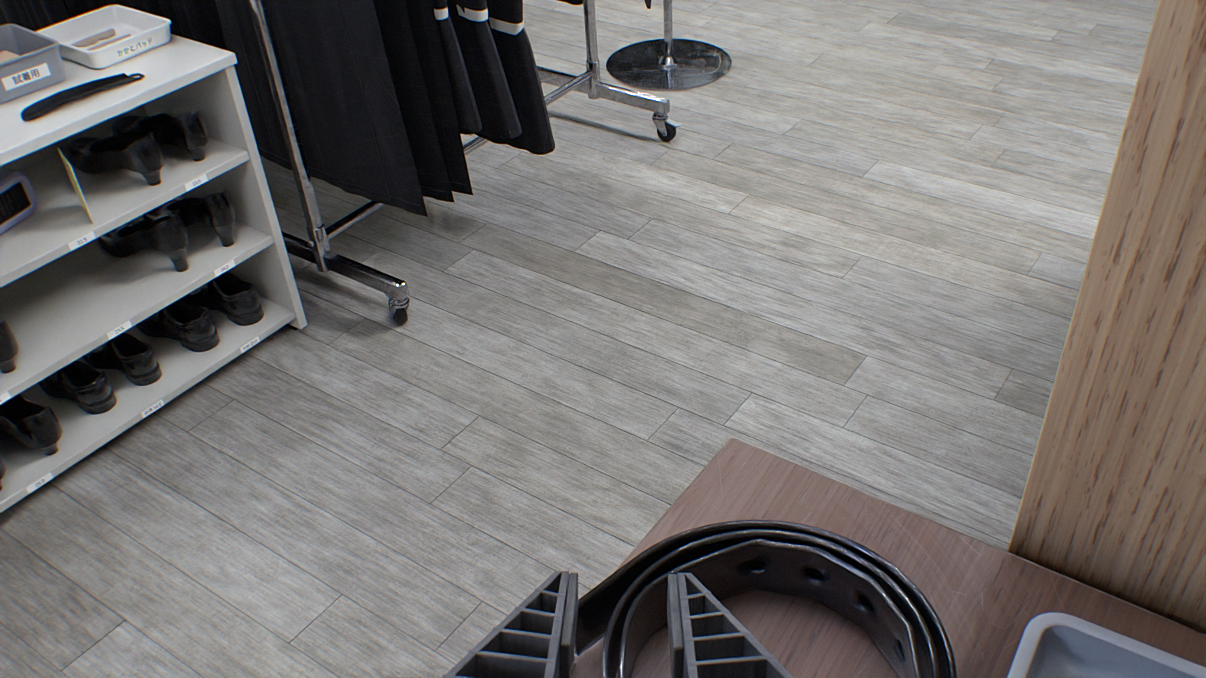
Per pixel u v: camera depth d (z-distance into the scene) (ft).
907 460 5.786
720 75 9.870
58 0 6.297
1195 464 1.375
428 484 5.761
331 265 6.971
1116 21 10.655
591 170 8.534
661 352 6.617
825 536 1.475
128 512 5.669
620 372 6.473
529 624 0.682
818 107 9.315
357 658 4.879
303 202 6.737
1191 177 1.185
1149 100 1.167
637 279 7.271
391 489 5.740
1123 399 1.385
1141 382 1.357
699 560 1.441
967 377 6.326
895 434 5.953
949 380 6.310
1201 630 1.512
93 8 6.925
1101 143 8.611
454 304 7.106
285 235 7.180
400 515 5.585
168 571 5.332
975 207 7.879
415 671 4.812
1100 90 9.399
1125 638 1.357
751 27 10.852
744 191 8.183
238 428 6.179
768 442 5.936
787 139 8.850
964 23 10.747
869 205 7.953
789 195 8.111
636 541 5.387
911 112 9.176
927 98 9.386
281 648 4.937
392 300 6.762
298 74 6.398
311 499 5.700
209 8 7.135
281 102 6.308
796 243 7.567
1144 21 10.631
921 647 1.352
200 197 6.688
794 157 8.595
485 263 7.494
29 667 4.899
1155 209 1.228
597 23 11.082
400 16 5.905
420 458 5.926
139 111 6.466
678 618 0.684
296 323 6.854
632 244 7.629
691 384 6.360
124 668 4.878
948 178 8.238
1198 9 1.091
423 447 5.997
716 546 1.482
